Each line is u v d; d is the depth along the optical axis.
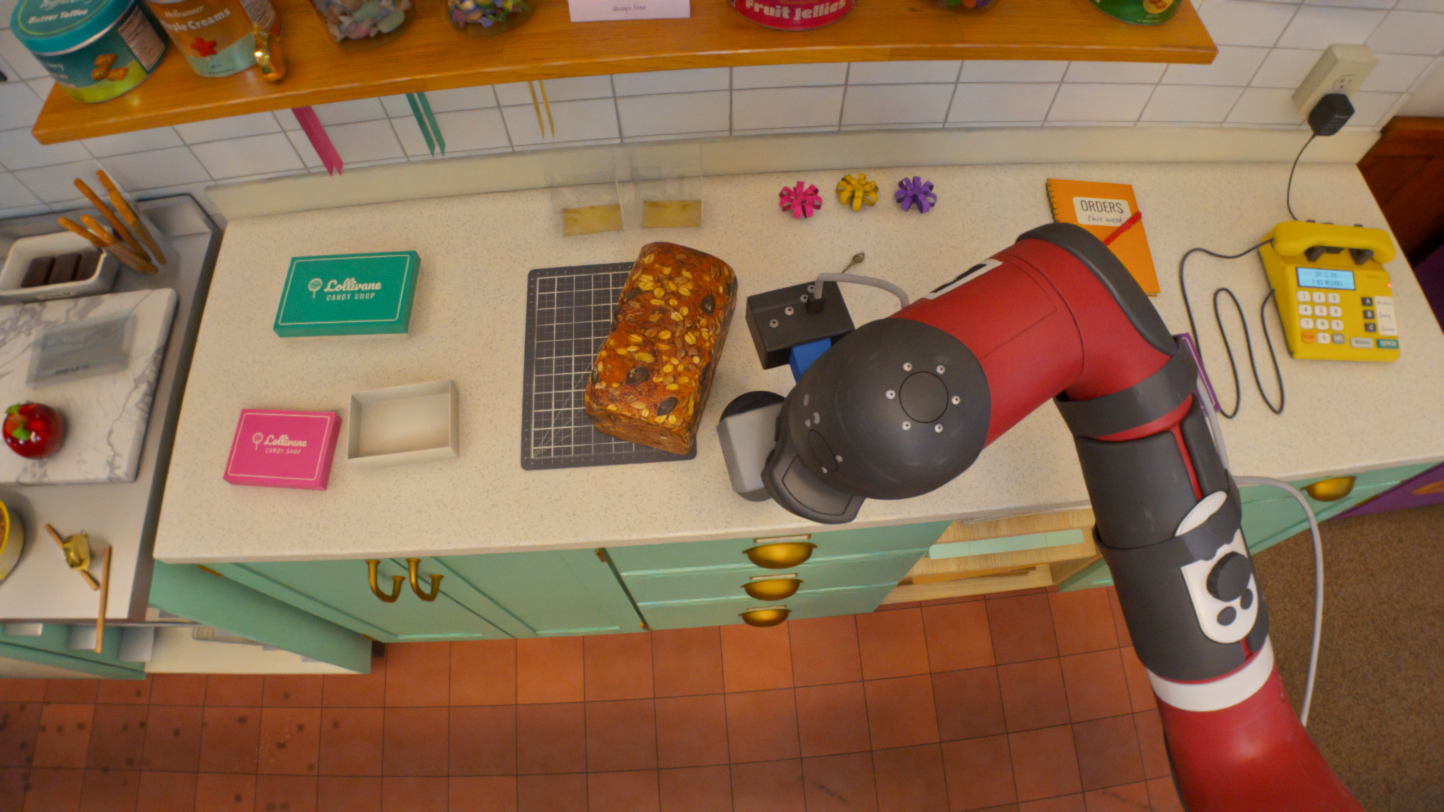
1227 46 1.020
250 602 1.208
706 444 1.018
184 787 1.602
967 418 0.387
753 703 1.716
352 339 1.082
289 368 1.065
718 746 1.675
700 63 0.779
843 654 1.762
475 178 1.164
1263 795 0.459
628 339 0.946
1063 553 1.496
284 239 1.163
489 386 1.053
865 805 1.618
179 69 0.777
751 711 1.708
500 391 1.050
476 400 1.044
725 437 0.598
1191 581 0.454
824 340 0.567
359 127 1.057
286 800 1.601
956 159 1.206
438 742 1.670
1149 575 0.467
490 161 1.135
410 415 1.033
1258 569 1.828
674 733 1.687
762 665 1.752
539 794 1.627
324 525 0.968
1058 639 1.768
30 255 1.135
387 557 0.980
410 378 1.059
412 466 1.004
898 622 1.792
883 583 1.431
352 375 1.061
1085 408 0.457
